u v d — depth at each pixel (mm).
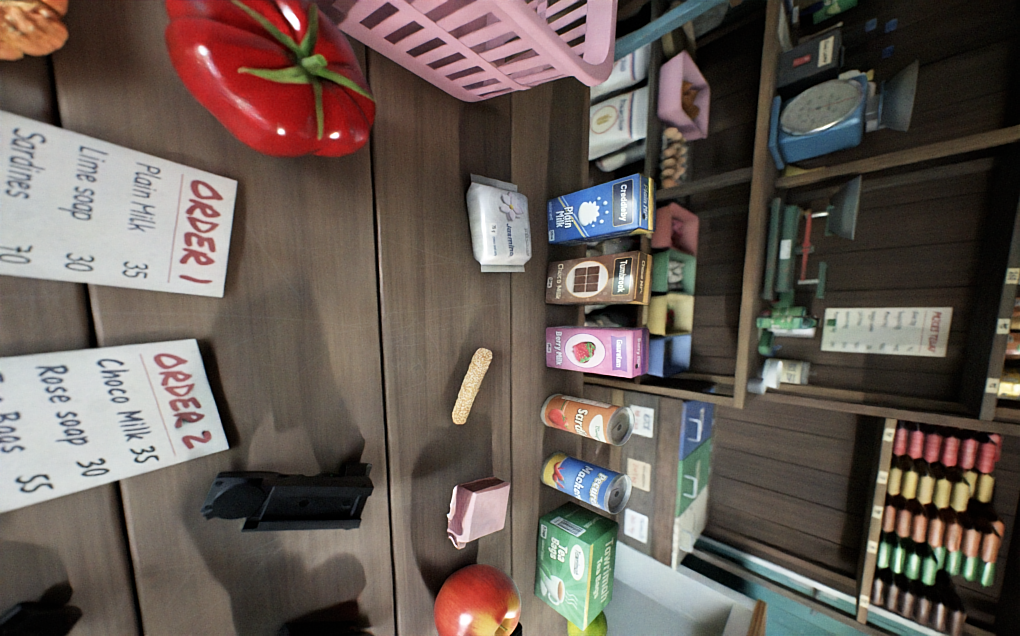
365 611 267
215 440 192
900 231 1146
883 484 1040
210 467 193
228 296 192
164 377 175
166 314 175
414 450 285
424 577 304
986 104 1008
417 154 264
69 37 147
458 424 316
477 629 270
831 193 1023
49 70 148
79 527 161
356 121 179
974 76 1018
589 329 352
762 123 1016
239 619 209
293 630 224
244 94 146
